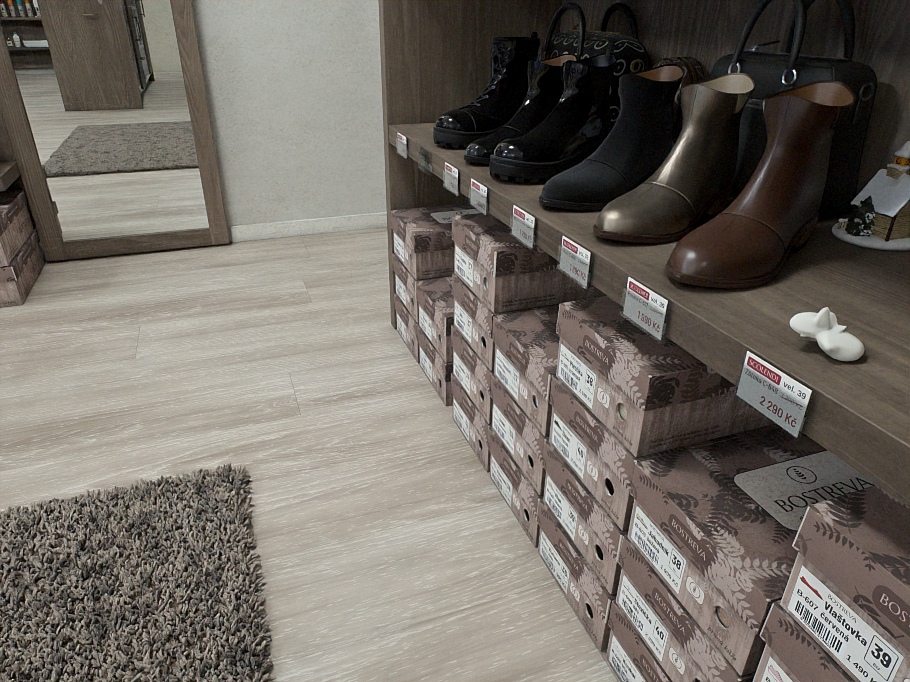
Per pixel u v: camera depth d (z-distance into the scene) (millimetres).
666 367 680
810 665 517
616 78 1178
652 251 735
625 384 708
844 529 473
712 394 709
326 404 1405
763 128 863
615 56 1059
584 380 802
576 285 1084
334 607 933
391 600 945
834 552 477
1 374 1504
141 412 1370
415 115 1495
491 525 1083
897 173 737
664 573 698
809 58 824
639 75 955
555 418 894
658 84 883
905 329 562
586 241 764
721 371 565
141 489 1141
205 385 1469
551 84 1145
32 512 1076
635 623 773
